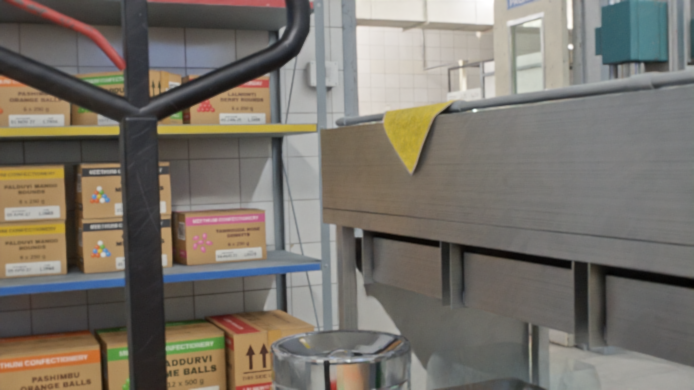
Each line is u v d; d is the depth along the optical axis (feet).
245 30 11.032
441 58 36.133
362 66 34.708
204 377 9.648
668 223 3.595
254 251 10.119
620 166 3.852
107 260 9.373
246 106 10.017
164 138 10.481
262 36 11.124
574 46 13.828
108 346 9.205
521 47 37.705
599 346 4.473
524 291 5.119
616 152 3.872
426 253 6.220
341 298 7.122
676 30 4.657
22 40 9.966
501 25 15.469
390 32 35.158
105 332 9.855
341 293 7.117
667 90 3.567
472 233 5.037
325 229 9.773
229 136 10.439
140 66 2.893
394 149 5.840
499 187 4.757
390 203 6.015
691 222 3.476
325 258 9.784
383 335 5.018
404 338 4.851
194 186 10.831
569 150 4.181
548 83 14.244
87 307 10.358
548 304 4.906
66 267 9.254
